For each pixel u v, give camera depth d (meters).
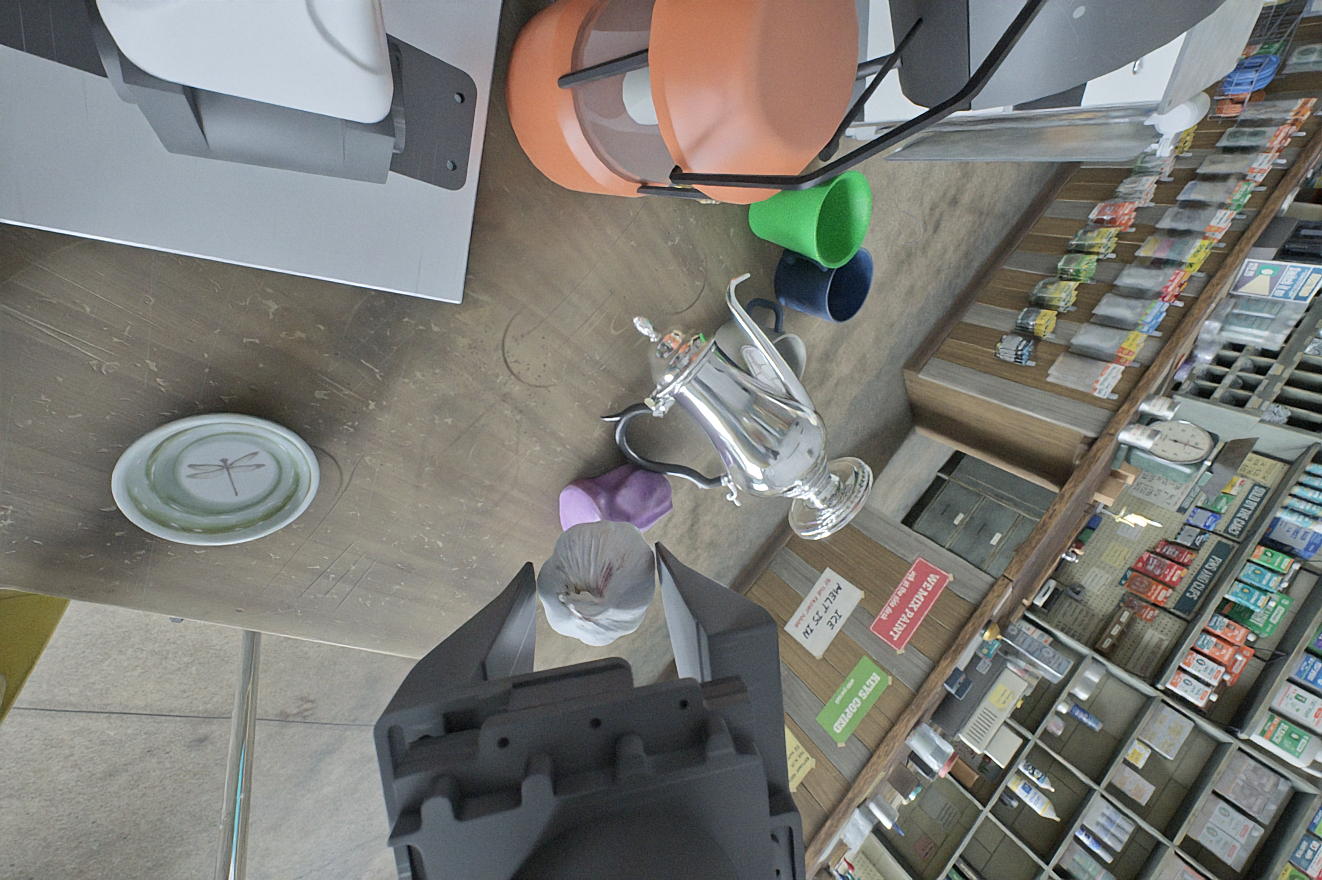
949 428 2.748
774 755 0.131
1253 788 2.310
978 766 2.982
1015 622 3.022
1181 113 0.947
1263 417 2.922
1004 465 2.658
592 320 0.432
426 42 0.277
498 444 0.426
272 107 0.155
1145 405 1.950
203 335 0.279
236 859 0.488
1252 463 3.063
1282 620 2.675
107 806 1.065
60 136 0.215
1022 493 3.324
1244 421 2.982
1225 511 3.010
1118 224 2.326
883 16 1.152
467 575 0.465
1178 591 2.928
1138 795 2.471
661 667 2.329
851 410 2.426
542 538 0.504
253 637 0.714
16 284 0.231
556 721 0.101
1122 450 2.109
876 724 1.822
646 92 0.259
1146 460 2.078
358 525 0.380
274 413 0.316
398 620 0.439
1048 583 3.103
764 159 0.207
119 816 1.089
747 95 0.184
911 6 0.626
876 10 1.157
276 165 0.175
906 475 3.310
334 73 0.135
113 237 0.236
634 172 0.301
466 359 0.378
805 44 0.186
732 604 0.139
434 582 0.445
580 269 0.405
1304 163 2.042
